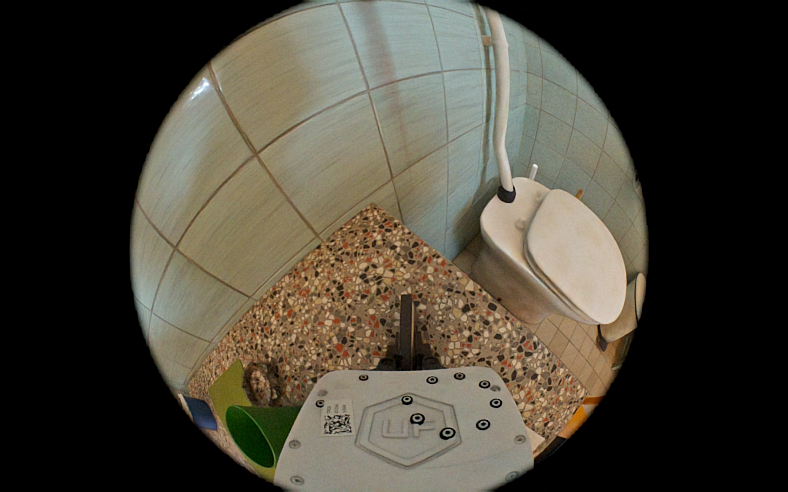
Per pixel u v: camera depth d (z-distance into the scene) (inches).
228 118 4.07
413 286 8.71
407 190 13.91
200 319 7.25
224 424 5.06
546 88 12.65
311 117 6.59
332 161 8.68
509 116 17.17
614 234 14.97
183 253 5.24
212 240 6.33
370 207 11.91
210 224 5.92
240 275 8.48
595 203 17.18
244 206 6.85
